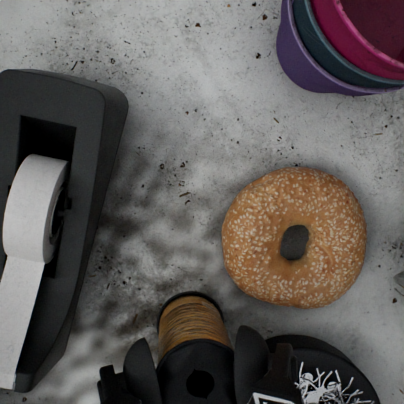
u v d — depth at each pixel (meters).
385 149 0.298
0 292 0.230
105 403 0.183
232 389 0.211
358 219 0.273
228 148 0.288
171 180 0.286
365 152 0.297
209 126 0.286
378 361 0.307
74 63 0.276
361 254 0.276
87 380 0.290
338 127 0.294
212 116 0.286
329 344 0.299
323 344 0.290
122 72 0.279
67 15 0.274
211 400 0.210
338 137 0.294
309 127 0.292
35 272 0.235
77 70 0.276
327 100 0.292
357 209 0.275
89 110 0.219
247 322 0.297
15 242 0.222
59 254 0.246
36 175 0.223
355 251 0.273
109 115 0.227
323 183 0.269
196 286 0.292
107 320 0.288
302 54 0.216
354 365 0.281
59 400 0.289
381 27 0.241
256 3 0.284
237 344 0.207
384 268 0.303
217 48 0.283
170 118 0.284
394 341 0.307
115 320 0.289
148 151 0.284
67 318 0.249
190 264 0.291
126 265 0.287
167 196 0.287
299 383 0.276
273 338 0.295
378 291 0.304
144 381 0.201
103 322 0.288
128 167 0.283
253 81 0.287
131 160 0.283
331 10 0.171
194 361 0.208
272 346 0.284
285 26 0.223
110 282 0.287
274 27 0.286
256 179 0.291
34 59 0.274
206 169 0.288
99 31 0.276
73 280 0.249
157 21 0.279
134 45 0.279
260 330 0.298
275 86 0.288
